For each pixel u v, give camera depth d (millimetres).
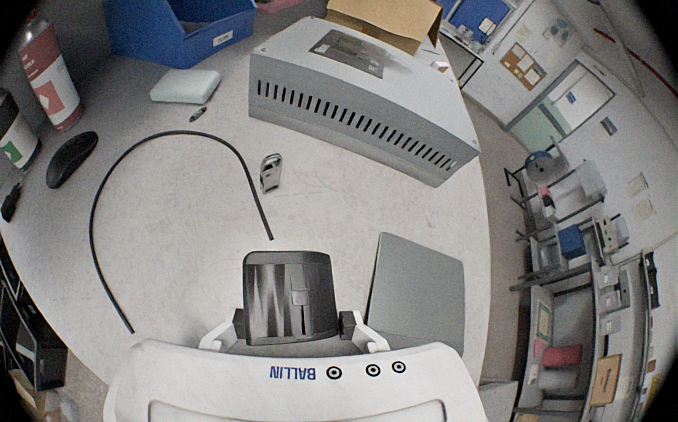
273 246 202
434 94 250
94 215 144
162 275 155
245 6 297
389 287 206
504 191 2258
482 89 2873
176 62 249
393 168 293
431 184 302
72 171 139
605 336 617
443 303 216
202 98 232
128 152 182
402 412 73
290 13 482
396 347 175
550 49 1634
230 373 82
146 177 183
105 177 159
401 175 294
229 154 227
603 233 996
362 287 211
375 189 268
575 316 1140
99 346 98
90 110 177
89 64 184
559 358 943
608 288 797
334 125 250
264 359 95
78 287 109
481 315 240
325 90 207
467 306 239
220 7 299
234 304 168
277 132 260
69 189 135
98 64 209
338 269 212
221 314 161
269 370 89
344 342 182
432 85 264
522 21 1560
